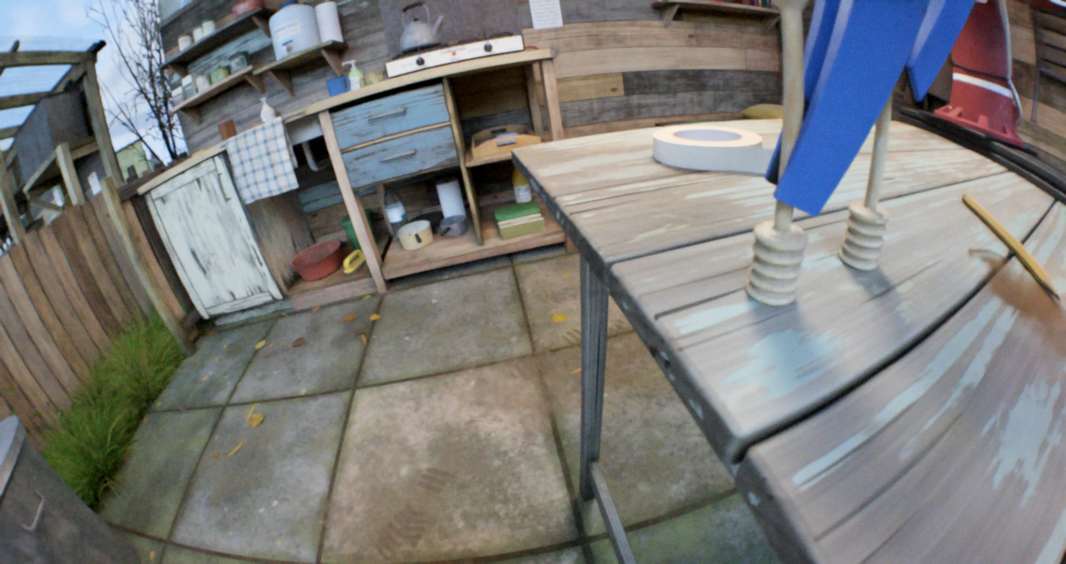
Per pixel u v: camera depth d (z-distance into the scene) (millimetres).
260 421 1007
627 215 203
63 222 1008
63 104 919
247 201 1223
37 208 1287
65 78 974
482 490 772
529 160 351
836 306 109
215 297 1489
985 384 57
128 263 1579
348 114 1236
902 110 479
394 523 709
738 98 1943
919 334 88
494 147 1452
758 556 512
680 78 1850
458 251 1608
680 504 660
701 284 137
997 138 245
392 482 808
